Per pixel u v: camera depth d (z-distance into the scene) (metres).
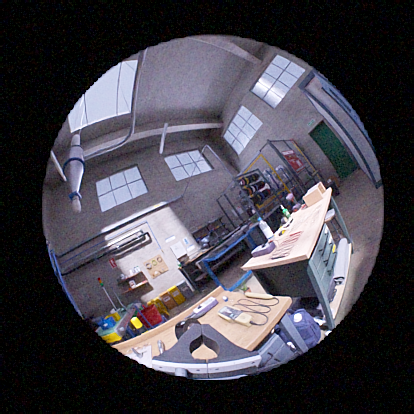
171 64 2.571
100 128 3.113
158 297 3.170
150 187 4.837
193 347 0.091
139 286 3.311
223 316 0.456
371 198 1.212
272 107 4.225
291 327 0.345
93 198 3.719
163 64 2.435
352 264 0.825
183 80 3.440
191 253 4.422
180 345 0.082
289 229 0.983
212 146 7.185
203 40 1.768
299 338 0.325
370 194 1.303
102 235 3.439
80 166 1.250
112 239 3.550
